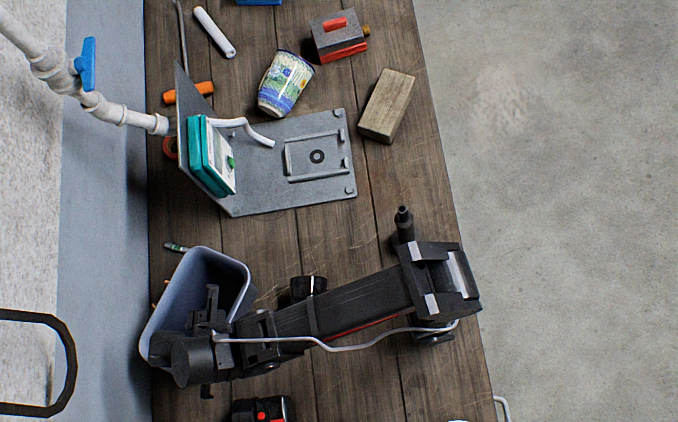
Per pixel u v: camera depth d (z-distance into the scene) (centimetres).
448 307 65.5
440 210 113.4
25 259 81.2
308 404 105.8
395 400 103.8
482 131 213.4
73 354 76.2
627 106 208.1
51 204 89.5
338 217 116.0
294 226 116.8
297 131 122.7
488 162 209.4
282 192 118.9
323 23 121.6
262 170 121.1
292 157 121.0
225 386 109.1
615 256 192.8
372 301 67.7
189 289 105.8
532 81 216.6
